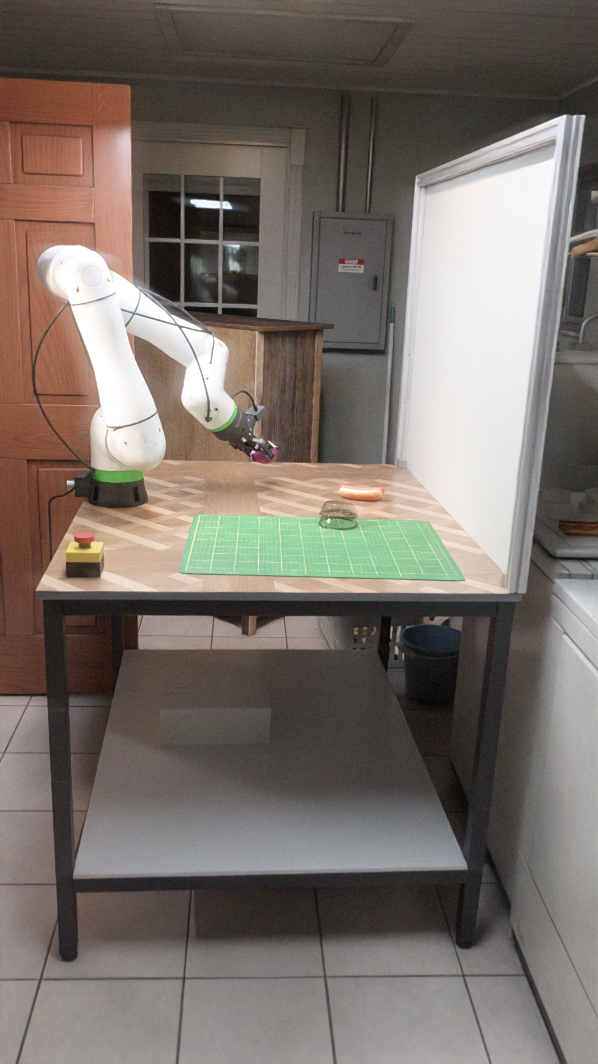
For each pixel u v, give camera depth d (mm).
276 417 3585
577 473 3168
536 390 1680
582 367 3143
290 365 3581
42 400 2875
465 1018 1881
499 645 1845
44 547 3012
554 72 3646
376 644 3436
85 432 2851
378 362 4448
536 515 2179
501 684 1872
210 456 3668
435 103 4109
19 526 2979
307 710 2668
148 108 4053
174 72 3948
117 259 2760
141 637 3699
